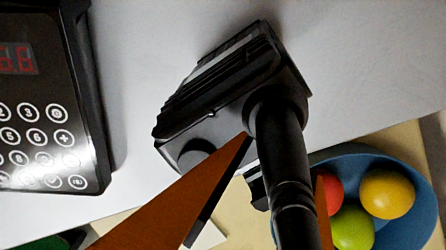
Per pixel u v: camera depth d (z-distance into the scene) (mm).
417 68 199
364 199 384
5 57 181
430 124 407
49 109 197
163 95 219
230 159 71
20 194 266
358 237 387
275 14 192
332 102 212
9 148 215
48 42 175
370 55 197
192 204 56
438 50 193
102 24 202
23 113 200
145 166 244
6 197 268
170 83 215
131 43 206
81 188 229
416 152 398
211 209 60
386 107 211
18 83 189
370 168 409
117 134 235
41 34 173
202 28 198
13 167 224
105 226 489
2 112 201
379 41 194
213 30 198
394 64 199
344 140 223
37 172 224
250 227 468
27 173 226
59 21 168
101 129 225
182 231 51
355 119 216
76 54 183
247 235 475
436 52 194
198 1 192
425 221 388
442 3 182
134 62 211
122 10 197
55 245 1312
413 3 184
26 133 208
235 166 72
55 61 180
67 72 183
